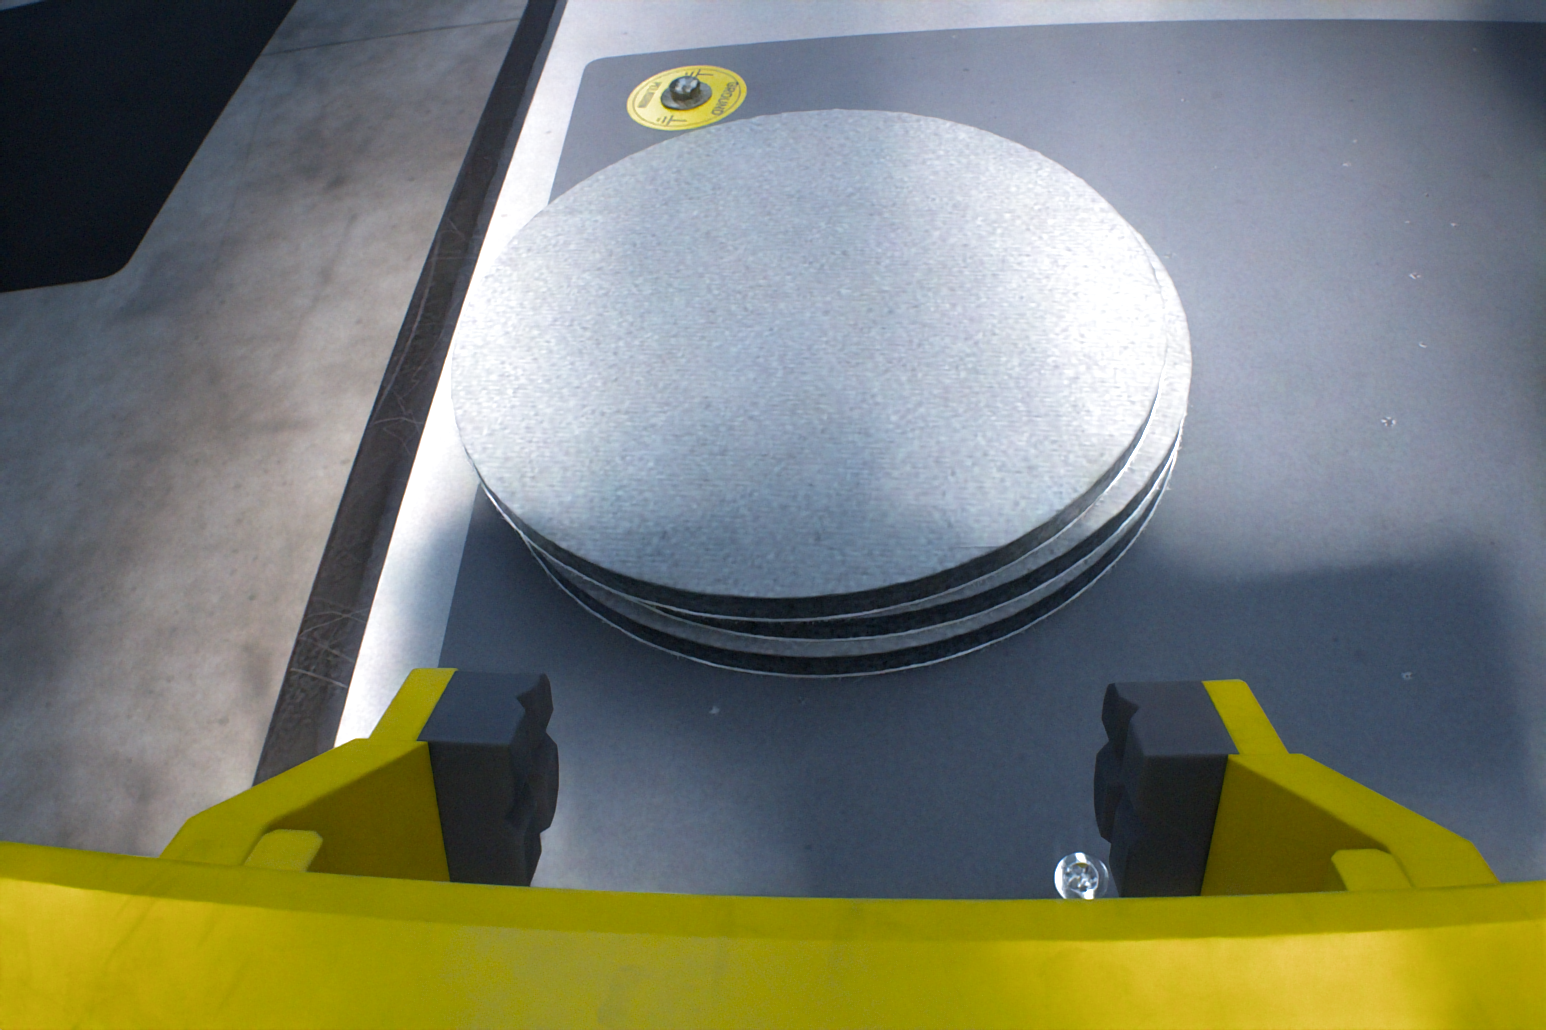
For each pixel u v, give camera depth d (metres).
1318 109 0.320
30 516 1.392
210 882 0.079
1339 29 0.348
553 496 0.225
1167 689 0.123
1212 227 0.291
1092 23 0.359
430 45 2.030
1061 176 0.272
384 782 0.109
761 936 0.076
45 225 1.823
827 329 0.246
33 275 1.732
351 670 0.235
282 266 1.655
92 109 2.068
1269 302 0.272
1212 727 0.115
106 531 1.360
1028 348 0.237
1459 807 0.190
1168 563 0.229
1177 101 0.327
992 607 0.216
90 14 2.374
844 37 0.365
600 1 0.403
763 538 0.214
